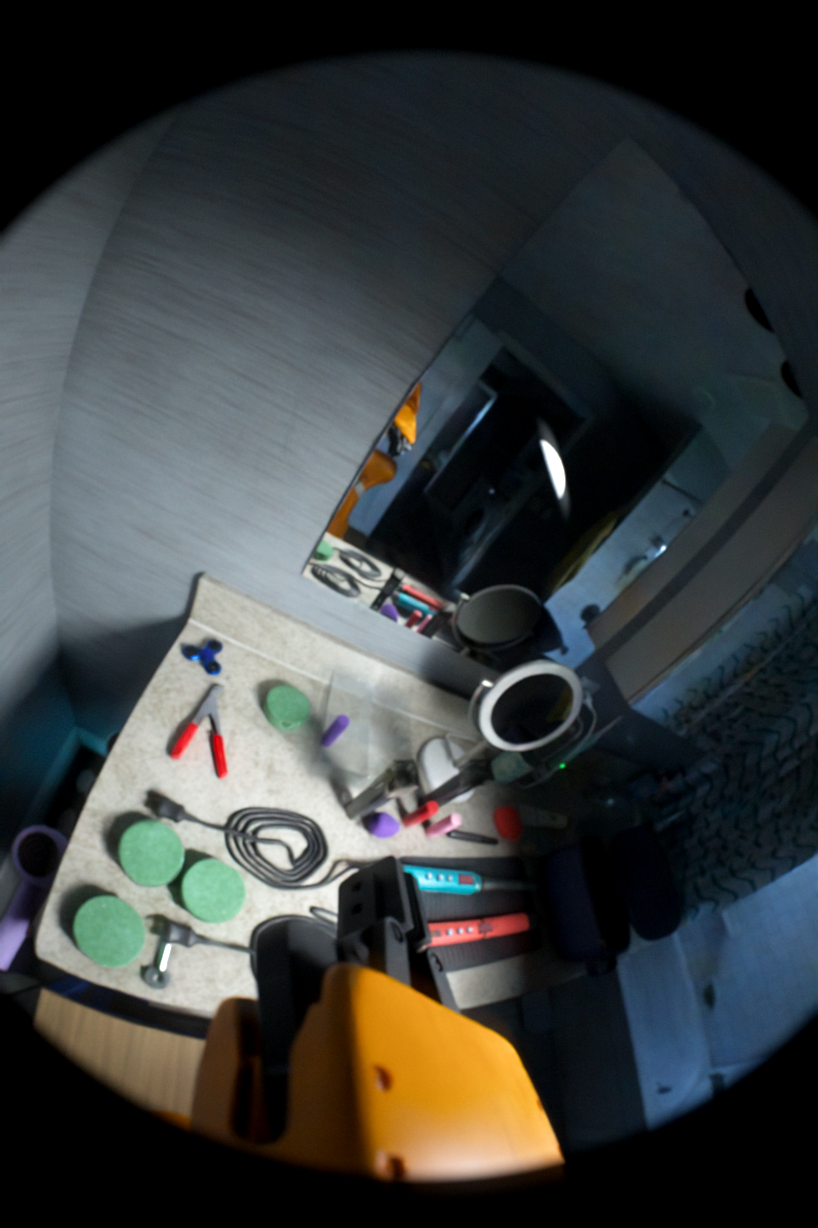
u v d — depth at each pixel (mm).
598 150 181
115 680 675
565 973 429
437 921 421
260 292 299
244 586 546
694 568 563
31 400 265
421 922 108
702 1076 484
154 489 432
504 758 716
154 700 422
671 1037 774
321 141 184
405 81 132
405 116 169
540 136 180
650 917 450
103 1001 341
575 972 437
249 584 545
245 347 338
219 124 141
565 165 203
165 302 282
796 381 332
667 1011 902
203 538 489
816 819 623
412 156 207
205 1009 196
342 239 271
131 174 149
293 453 428
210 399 371
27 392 251
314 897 367
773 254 213
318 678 649
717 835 897
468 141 192
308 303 315
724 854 835
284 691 555
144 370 330
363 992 50
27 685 498
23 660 467
